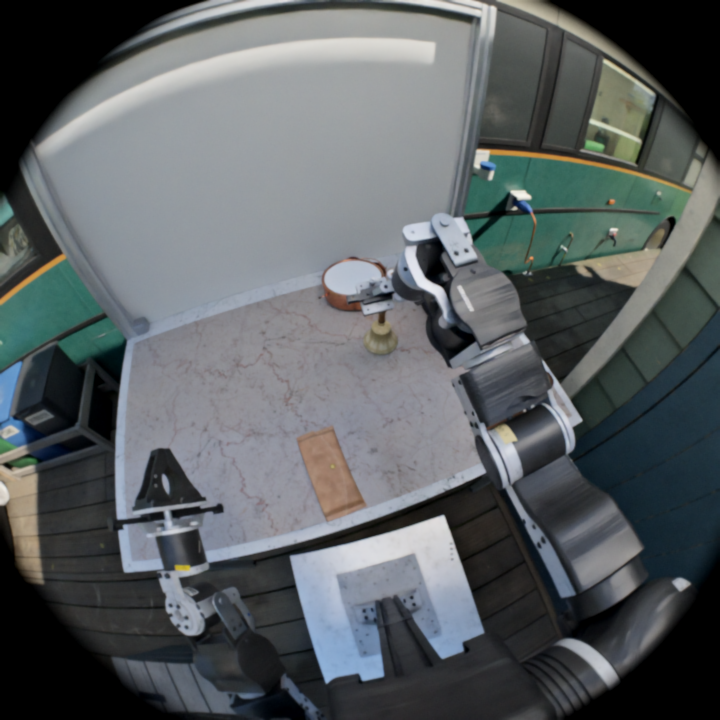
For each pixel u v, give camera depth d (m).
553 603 0.931
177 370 0.693
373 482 0.554
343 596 0.670
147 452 0.571
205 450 0.582
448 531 0.774
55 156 0.316
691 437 0.379
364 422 0.622
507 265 2.041
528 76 0.912
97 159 0.389
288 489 0.544
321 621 0.635
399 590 0.679
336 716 0.106
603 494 0.185
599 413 0.643
